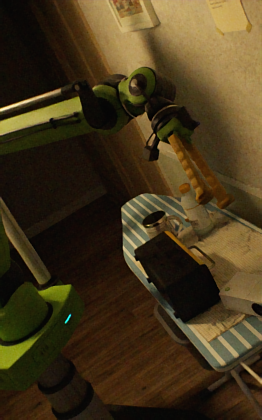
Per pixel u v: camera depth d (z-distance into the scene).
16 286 1.630
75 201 5.049
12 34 4.508
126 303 3.212
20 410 2.788
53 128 1.114
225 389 2.250
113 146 3.504
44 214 5.003
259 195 1.540
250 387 2.195
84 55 2.771
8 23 4.476
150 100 0.945
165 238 1.483
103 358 2.842
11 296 1.606
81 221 4.767
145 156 1.002
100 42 2.259
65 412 1.796
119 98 0.999
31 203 4.938
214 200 2.008
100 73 2.662
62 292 1.775
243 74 1.232
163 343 2.713
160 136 0.941
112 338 2.963
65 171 4.956
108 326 3.087
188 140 0.951
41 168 4.881
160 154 2.381
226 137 1.545
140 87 0.964
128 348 2.815
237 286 1.249
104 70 2.498
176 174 2.317
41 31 3.415
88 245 4.232
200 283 1.284
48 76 4.502
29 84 4.656
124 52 2.015
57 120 1.087
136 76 0.973
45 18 3.199
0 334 1.640
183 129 0.938
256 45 1.108
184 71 1.560
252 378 2.232
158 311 2.547
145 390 2.475
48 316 1.673
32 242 4.889
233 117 1.420
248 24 1.087
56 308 1.698
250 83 1.225
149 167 2.833
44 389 1.771
